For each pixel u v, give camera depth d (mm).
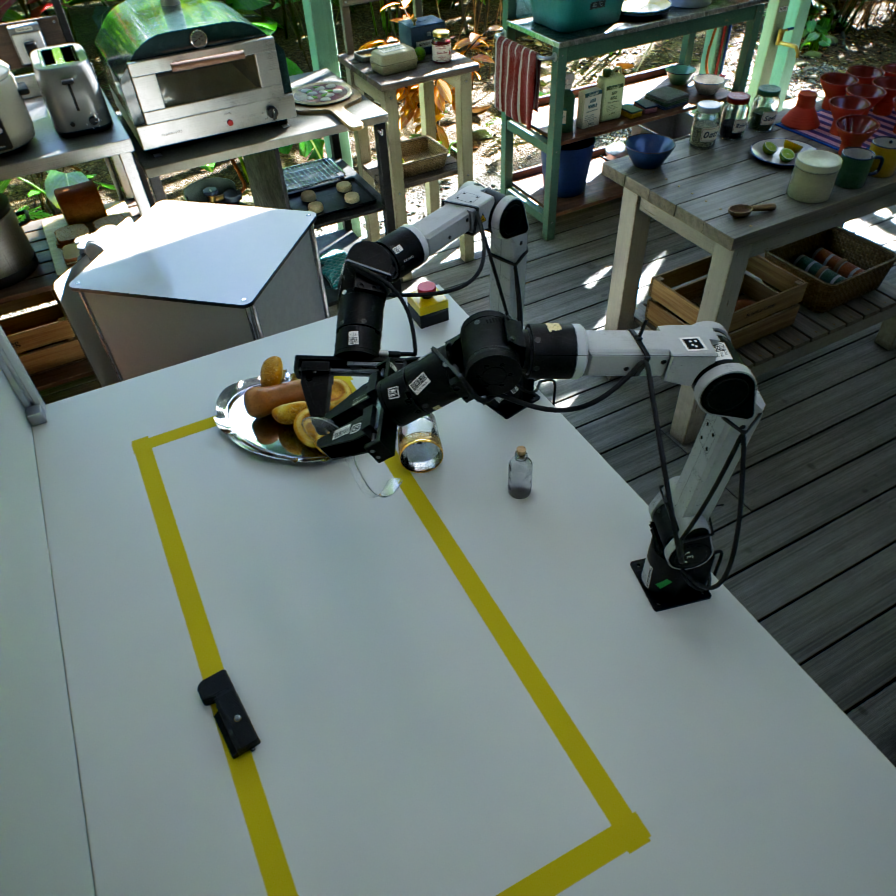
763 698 952
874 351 2769
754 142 2250
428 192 3413
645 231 2304
